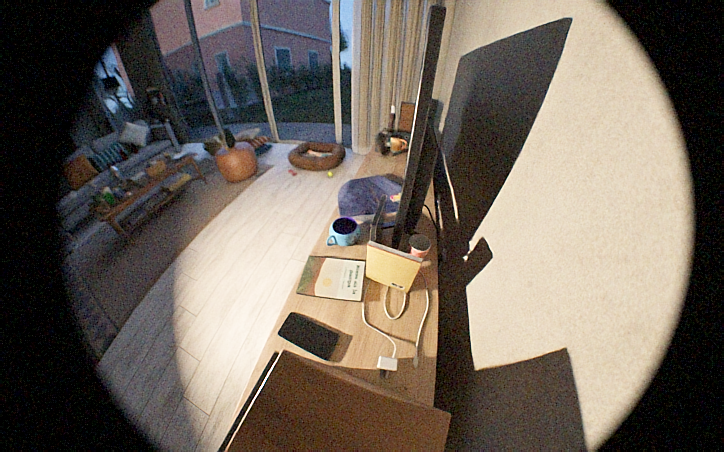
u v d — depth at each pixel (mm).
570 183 221
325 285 506
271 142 2806
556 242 239
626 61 98
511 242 371
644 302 88
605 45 120
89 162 1139
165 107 2464
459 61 1030
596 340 129
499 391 256
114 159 1451
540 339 218
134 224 1102
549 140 272
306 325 423
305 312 456
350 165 2239
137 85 2090
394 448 110
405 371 365
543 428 137
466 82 856
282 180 1929
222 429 463
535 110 311
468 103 808
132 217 1143
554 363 174
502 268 386
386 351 398
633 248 112
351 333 427
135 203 1513
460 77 990
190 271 1029
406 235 685
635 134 110
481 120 632
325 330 419
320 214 1555
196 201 1592
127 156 1644
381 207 501
